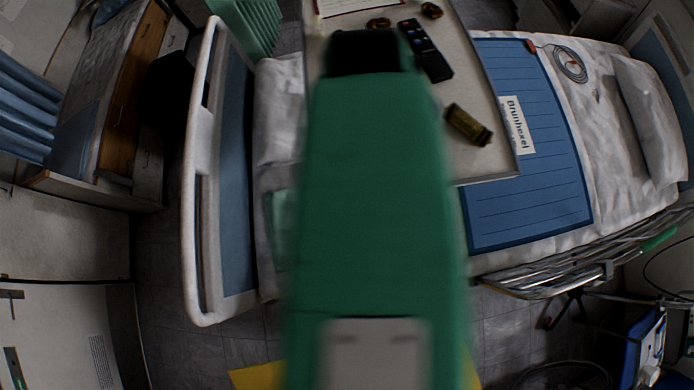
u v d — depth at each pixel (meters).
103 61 1.230
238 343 1.313
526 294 0.425
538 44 0.757
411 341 0.071
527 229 0.629
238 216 0.734
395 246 0.089
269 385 0.475
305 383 0.070
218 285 0.572
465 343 0.069
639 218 0.536
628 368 0.484
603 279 0.359
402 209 0.095
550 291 0.387
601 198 0.596
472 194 0.683
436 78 0.470
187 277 0.482
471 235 0.658
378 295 0.082
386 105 0.120
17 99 0.510
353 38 0.146
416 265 0.084
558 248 0.607
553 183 0.640
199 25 1.853
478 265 0.638
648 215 0.529
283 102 0.829
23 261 0.642
